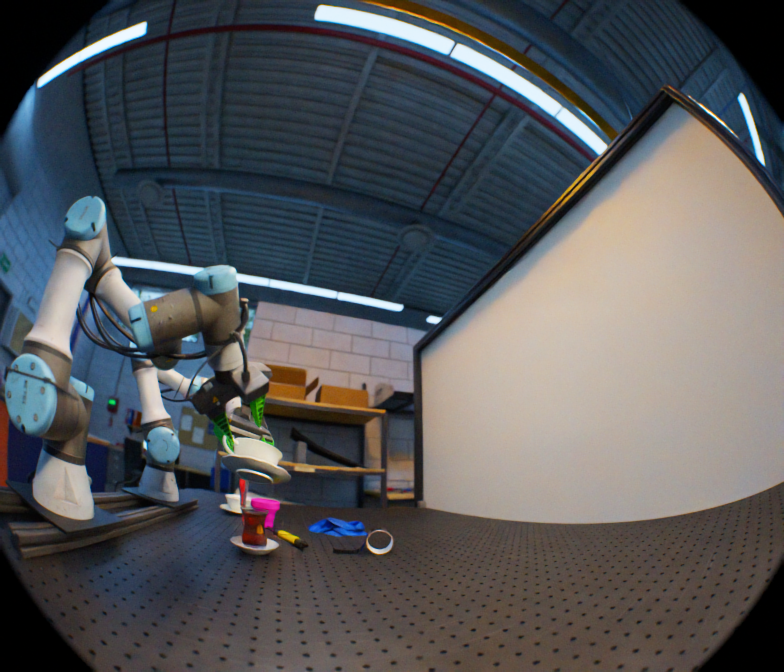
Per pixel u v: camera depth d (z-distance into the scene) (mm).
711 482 261
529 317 957
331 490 2261
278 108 2725
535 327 922
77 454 201
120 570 146
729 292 285
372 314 6839
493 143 3149
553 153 3226
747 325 239
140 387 503
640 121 414
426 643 175
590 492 578
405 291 6698
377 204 3552
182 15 878
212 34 1223
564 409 744
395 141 3395
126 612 81
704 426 322
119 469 2927
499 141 3224
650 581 154
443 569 420
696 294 376
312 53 2055
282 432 2315
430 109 2879
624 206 571
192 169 2706
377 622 224
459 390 1334
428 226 3829
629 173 533
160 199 2636
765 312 188
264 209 4359
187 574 234
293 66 2182
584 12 1012
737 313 266
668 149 378
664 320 465
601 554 315
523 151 3342
